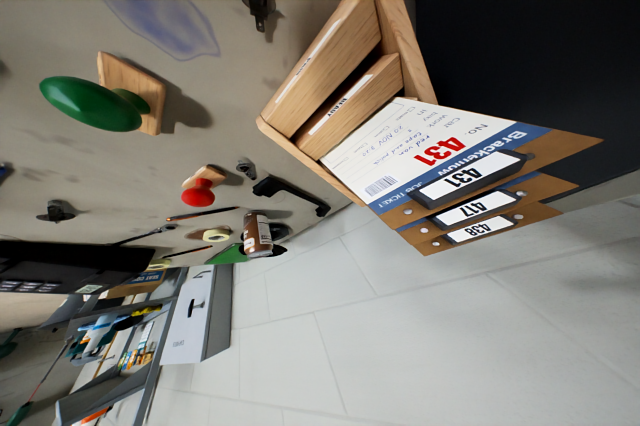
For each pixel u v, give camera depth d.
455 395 0.193
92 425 0.600
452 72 0.135
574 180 0.133
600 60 0.079
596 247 0.175
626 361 0.142
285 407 0.317
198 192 0.155
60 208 0.176
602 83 0.084
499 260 0.216
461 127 0.092
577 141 0.065
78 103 0.073
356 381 0.261
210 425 0.420
